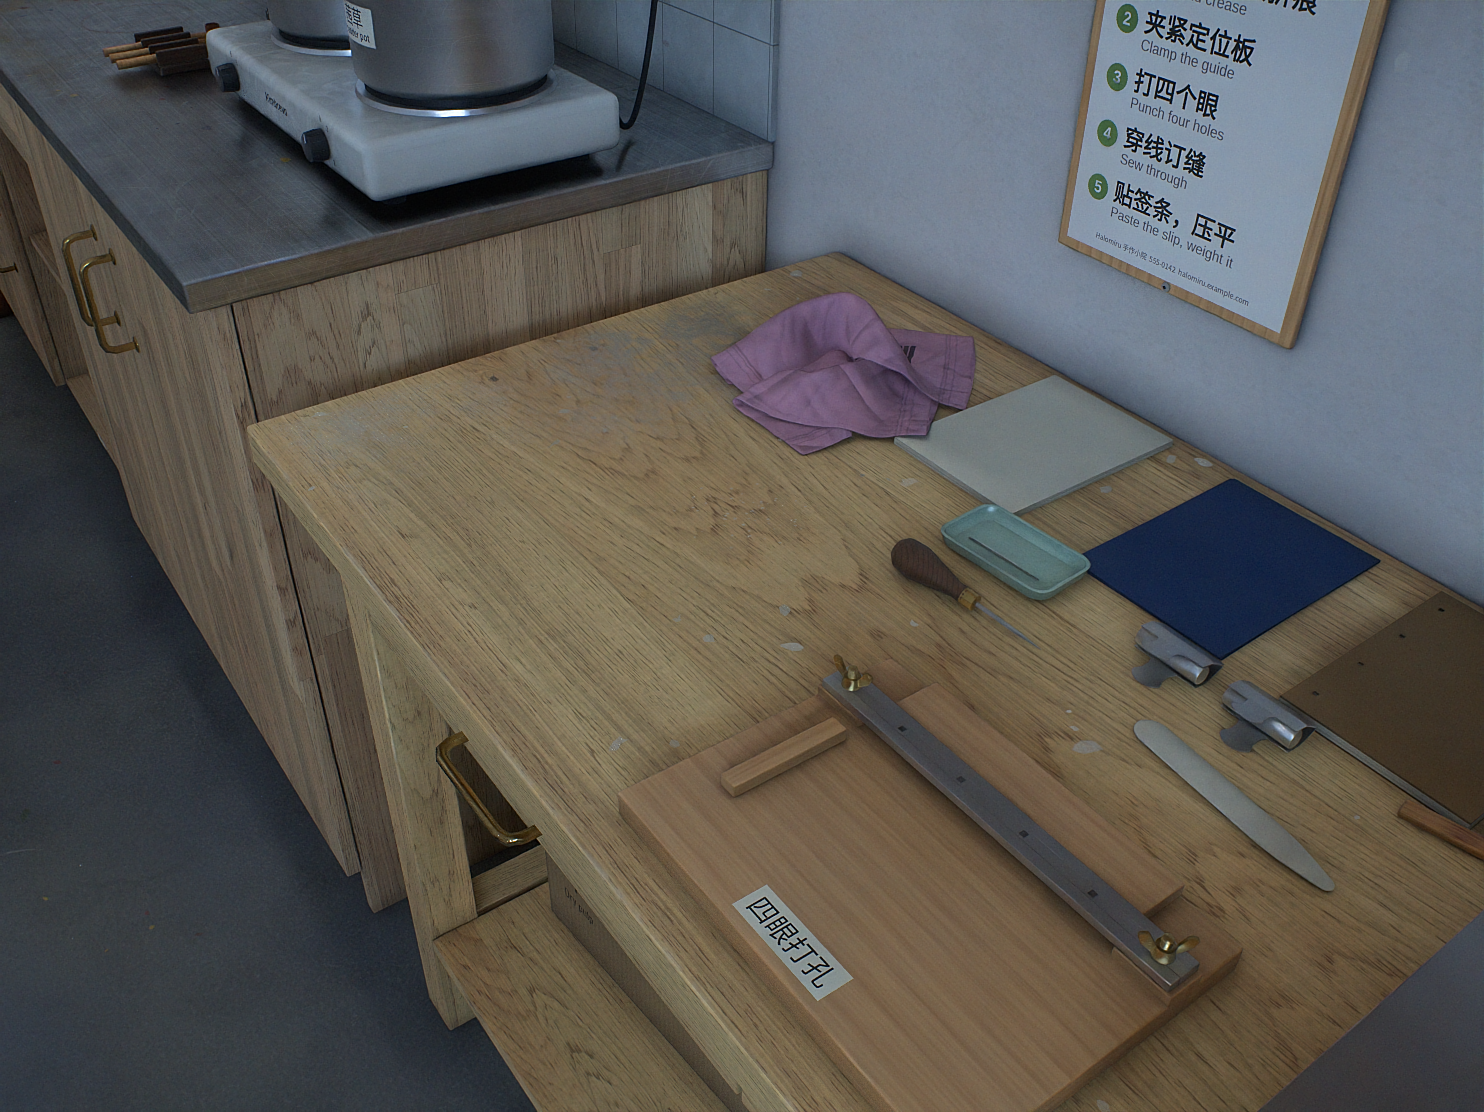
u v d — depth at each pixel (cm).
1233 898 70.0
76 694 194.0
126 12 178.4
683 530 96.1
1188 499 100.6
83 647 202.5
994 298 120.7
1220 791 75.5
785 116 136.6
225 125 141.3
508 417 108.4
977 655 85.6
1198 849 72.7
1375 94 85.0
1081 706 81.9
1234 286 97.6
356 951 158.9
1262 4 87.9
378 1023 151.0
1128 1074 61.5
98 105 146.5
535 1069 128.1
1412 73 82.5
